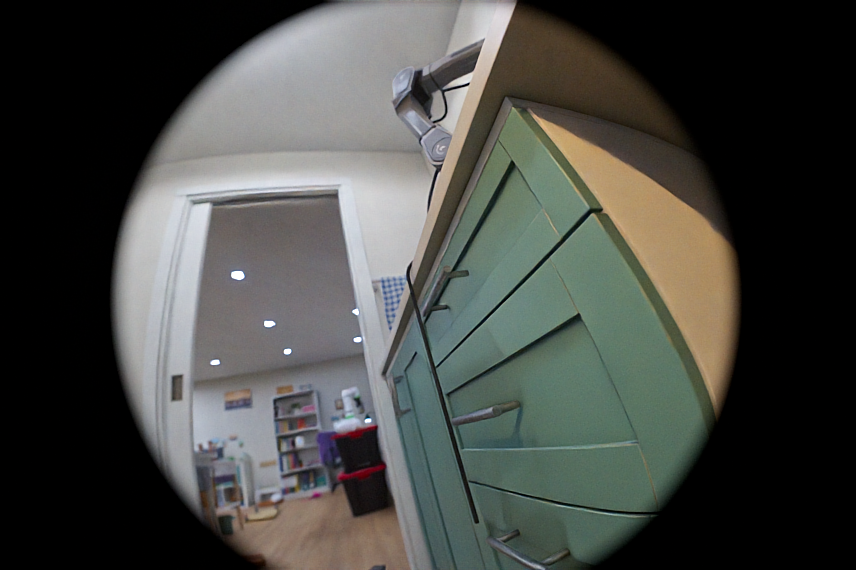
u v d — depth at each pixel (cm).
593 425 19.9
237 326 346.3
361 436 257.4
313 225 231.7
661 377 14.1
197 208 137.5
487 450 36.1
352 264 138.2
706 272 17.9
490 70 21.0
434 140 45.5
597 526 18.8
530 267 23.9
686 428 12.7
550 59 20.7
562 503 23.3
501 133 24.7
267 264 258.5
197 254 125.5
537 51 19.9
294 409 491.1
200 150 145.9
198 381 486.0
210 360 417.6
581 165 19.9
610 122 27.6
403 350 76.7
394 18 116.7
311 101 144.4
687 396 12.7
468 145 27.4
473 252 34.1
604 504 18.3
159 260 113.2
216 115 132.1
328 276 304.6
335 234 249.0
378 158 182.6
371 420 532.5
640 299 15.0
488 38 20.2
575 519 21.2
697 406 12.1
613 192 19.2
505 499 32.7
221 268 243.4
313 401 522.2
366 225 152.3
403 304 60.0
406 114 54.5
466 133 26.3
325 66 129.9
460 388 43.6
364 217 154.7
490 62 20.7
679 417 13.1
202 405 468.9
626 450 16.6
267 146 159.8
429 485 69.6
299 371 544.0
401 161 186.4
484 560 40.9
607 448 18.1
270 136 154.9
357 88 145.4
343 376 559.8
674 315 14.6
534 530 27.2
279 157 163.2
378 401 110.5
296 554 154.1
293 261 265.8
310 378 542.8
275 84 129.9
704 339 14.2
